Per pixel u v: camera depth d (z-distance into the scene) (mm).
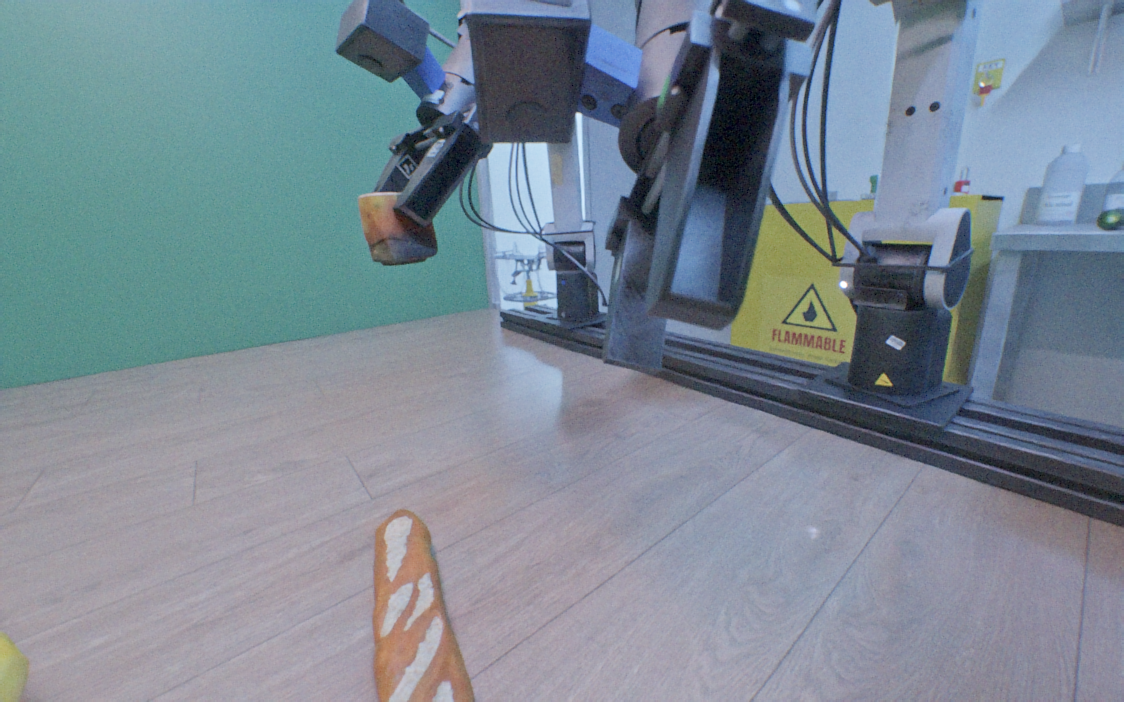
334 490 398
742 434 472
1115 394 1161
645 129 187
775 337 1374
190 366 790
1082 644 234
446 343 882
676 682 223
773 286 1347
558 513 355
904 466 403
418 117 385
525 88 185
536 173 3544
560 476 407
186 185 799
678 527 334
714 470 407
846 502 356
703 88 125
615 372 679
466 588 285
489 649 244
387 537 300
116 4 709
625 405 557
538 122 202
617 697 217
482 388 633
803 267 1269
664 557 305
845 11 1439
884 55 1385
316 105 904
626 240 208
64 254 719
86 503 392
